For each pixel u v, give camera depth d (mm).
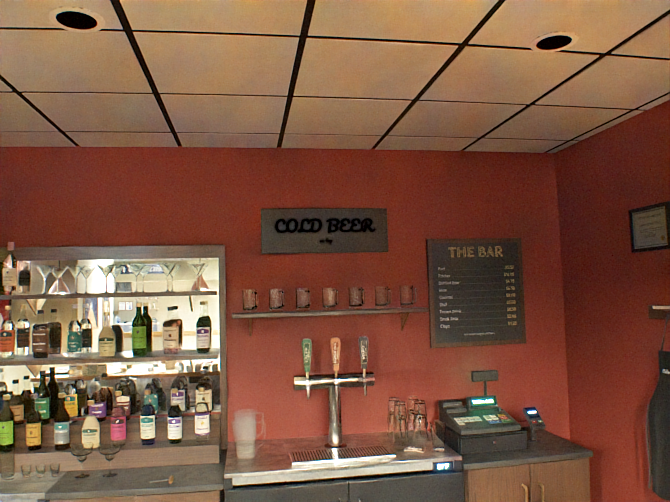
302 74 2292
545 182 3718
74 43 1926
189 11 1742
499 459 2859
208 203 3352
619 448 3087
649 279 2850
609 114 2914
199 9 1732
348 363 3402
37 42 1902
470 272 3553
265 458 2877
